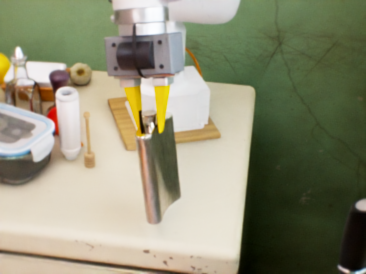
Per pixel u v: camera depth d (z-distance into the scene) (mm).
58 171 1139
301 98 1623
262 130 1687
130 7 876
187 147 1220
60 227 1016
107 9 1566
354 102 1609
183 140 1227
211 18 1133
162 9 890
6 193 1081
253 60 1586
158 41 885
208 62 1605
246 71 1604
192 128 1252
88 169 1148
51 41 1632
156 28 891
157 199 945
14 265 1061
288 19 1519
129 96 935
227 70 1609
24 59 1192
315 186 1758
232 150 1218
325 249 1869
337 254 1873
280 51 1564
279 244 1882
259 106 1651
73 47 1633
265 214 1831
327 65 1567
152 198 941
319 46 1544
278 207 1812
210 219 1046
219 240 1005
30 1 1582
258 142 1708
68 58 1651
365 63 1551
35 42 1639
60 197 1078
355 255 735
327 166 1719
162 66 890
